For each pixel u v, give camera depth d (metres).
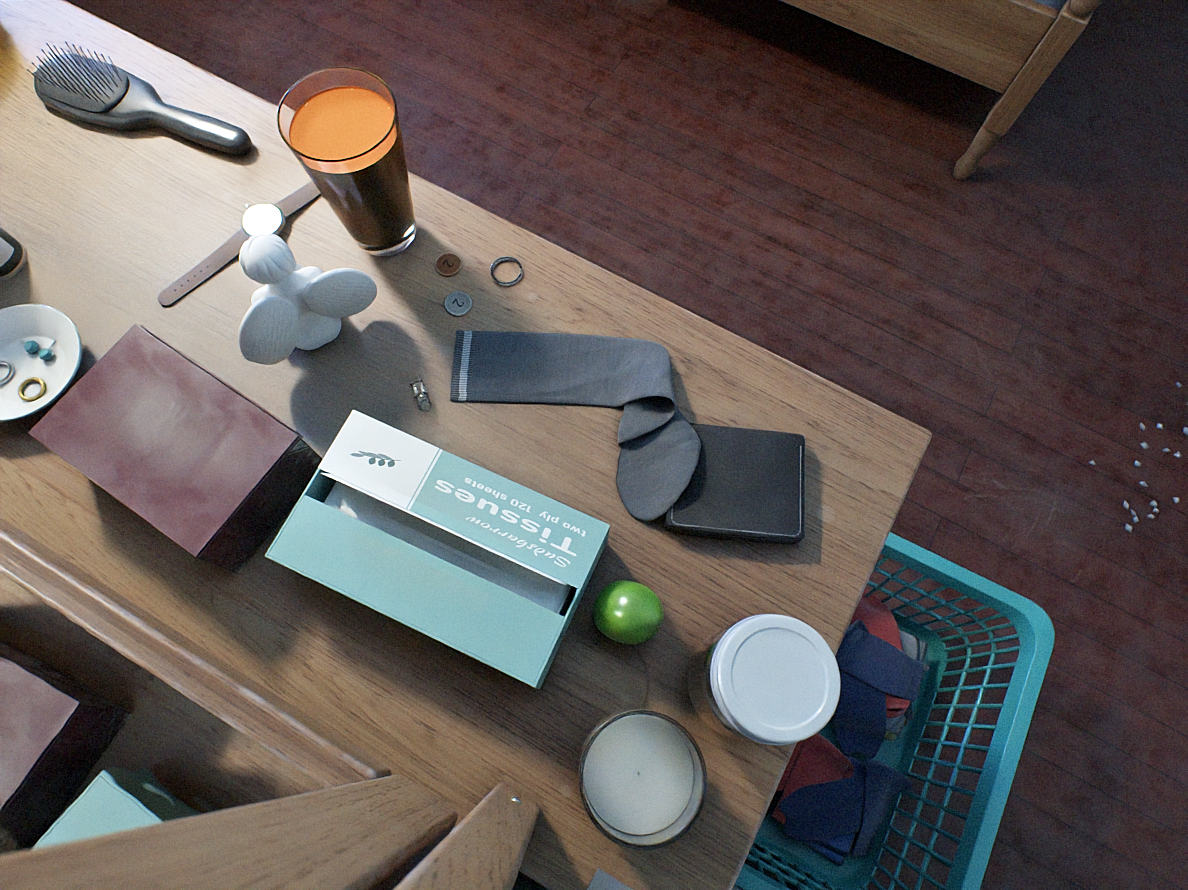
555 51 1.853
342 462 0.552
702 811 0.533
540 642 0.512
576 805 0.533
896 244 1.681
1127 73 1.856
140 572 0.583
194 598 0.577
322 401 0.632
